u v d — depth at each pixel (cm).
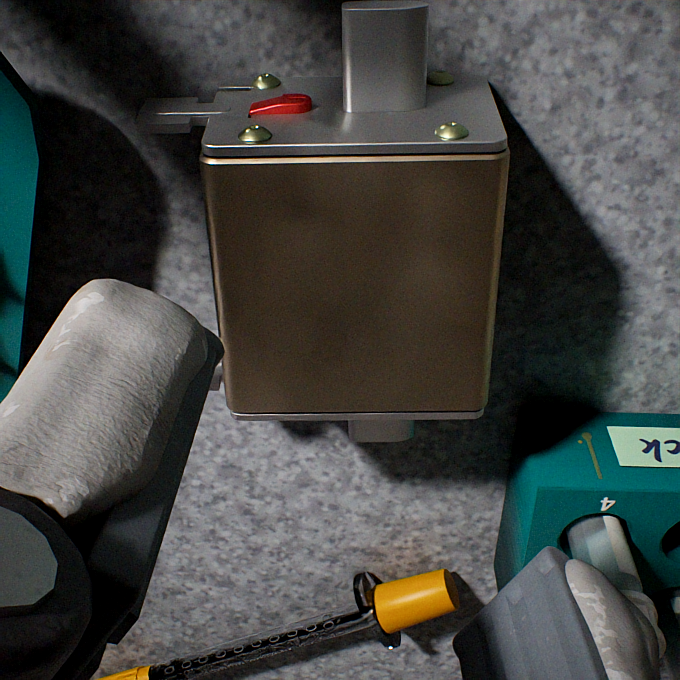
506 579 20.8
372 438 18.1
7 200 15.4
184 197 17.1
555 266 17.8
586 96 16.0
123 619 5.4
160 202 17.2
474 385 15.8
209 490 21.2
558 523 18.3
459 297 14.8
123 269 18.0
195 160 16.7
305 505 21.5
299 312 15.0
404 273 14.6
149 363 7.1
